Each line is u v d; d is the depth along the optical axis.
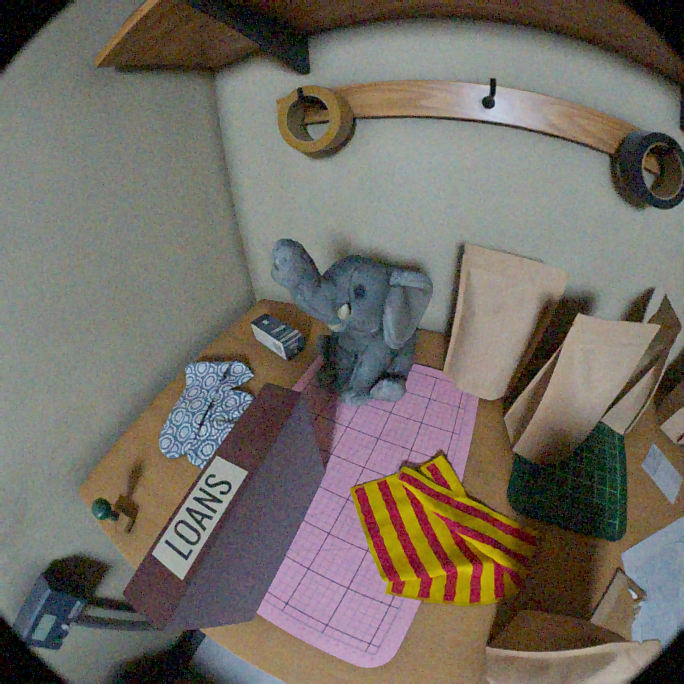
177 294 0.480
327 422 0.398
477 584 0.204
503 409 0.392
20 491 0.179
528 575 0.197
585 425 0.245
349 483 0.321
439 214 0.412
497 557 0.215
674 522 0.154
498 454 0.333
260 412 0.210
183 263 0.475
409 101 0.296
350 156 0.403
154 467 0.333
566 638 0.080
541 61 0.180
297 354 0.524
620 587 0.132
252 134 0.427
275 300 0.699
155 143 0.321
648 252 0.261
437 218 0.418
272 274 0.258
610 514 0.216
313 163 0.433
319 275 0.285
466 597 0.195
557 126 0.228
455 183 0.368
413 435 0.371
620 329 0.191
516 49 0.185
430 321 0.553
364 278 0.309
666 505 0.182
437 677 0.126
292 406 0.214
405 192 0.411
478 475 0.314
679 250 0.218
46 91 0.101
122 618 0.305
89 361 0.323
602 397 0.223
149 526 0.259
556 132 0.235
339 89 0.314
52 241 0.221
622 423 0.302
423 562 0.231
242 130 0.426
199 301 0.540
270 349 0.542
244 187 0.515
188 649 0.470
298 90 0.272
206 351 0.548
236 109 0.396
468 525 0.255
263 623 0.184
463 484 0.308
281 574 0.230
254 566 0.181
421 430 0.376
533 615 0.143
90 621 0.192
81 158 0.214
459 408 0.400
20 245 0.174
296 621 0.187
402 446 0.359
